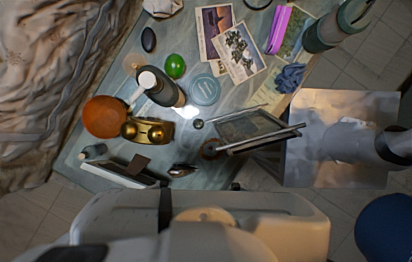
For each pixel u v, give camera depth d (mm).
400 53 1314
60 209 1412
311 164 749
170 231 83
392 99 723
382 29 1293
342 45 1302
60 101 1065
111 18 1059
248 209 160
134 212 153
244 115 554
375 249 1276
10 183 1047
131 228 128
